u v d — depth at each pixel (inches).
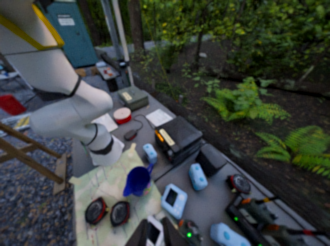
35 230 35.05
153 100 40.56
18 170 50.84
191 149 21.02
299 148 49.48
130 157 22.97
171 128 21.95
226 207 15.80
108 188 18.66
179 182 18.95
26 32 8.29
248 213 13.37
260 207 12.14
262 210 11.94
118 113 31.46
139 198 17.37
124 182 19.28
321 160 39.59
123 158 22.86
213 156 17.61
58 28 145.45
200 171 17.08
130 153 23.70
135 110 35.78
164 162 21.86
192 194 17.52
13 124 77.22
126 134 26.74
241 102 58.50
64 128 12.92
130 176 17.22
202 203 16.59
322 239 13.39
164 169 20.78
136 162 22.05
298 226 14.32
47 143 62.83
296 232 9.93
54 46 10.00
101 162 21.20
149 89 88.28
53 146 60.78
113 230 14.73
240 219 13.72
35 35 8.72
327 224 26.12
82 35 161.92
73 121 13.23
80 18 152.06
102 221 15.47
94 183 19.36
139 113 34.76
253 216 12.87
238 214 14.09
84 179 19.96
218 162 16.81
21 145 62.34
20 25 7.95
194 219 15.26
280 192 31.49
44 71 9.79
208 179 19.12
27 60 8.94
